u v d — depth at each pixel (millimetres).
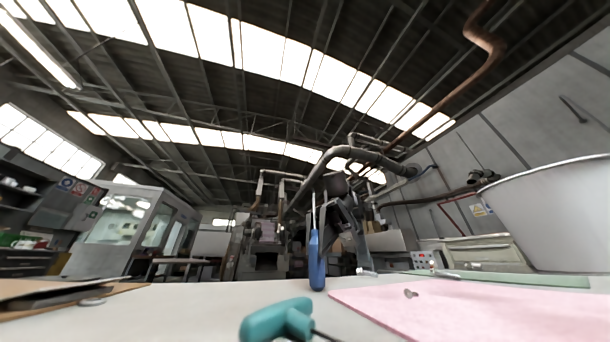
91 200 2712
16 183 1643
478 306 136
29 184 1866
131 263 3326
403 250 1907
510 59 3573
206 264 10338
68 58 3441
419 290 205
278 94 5008
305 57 4193
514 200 381
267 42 3793
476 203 2386
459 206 2603
